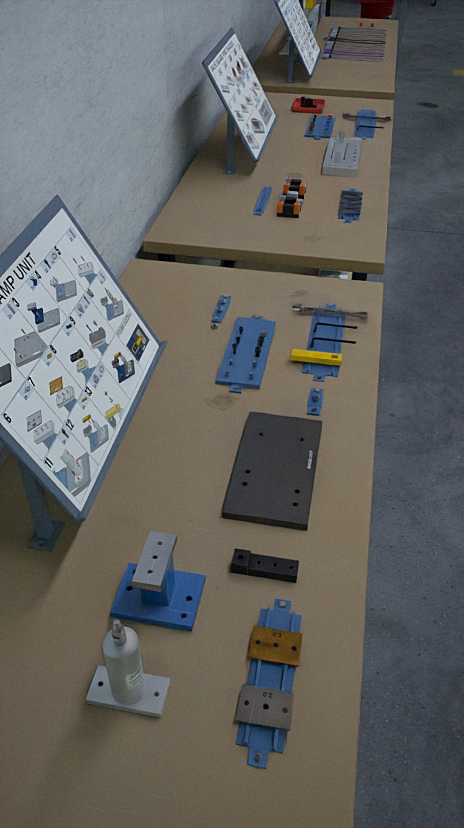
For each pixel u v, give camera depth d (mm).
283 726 885
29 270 1061
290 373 1463
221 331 1581
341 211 2057
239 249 1880
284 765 859
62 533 1135
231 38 2333
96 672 941
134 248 1954
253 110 2323
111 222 1745
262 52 3438
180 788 839
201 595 1045
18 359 987
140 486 1215
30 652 974
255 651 965
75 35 1405
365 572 1079
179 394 1408
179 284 1738
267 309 1652
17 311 1012
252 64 3422
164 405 1382
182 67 2203
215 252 1897
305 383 1437
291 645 973
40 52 1269
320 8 3697
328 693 930
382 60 3317
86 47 1464
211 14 2486
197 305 1664
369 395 1408
